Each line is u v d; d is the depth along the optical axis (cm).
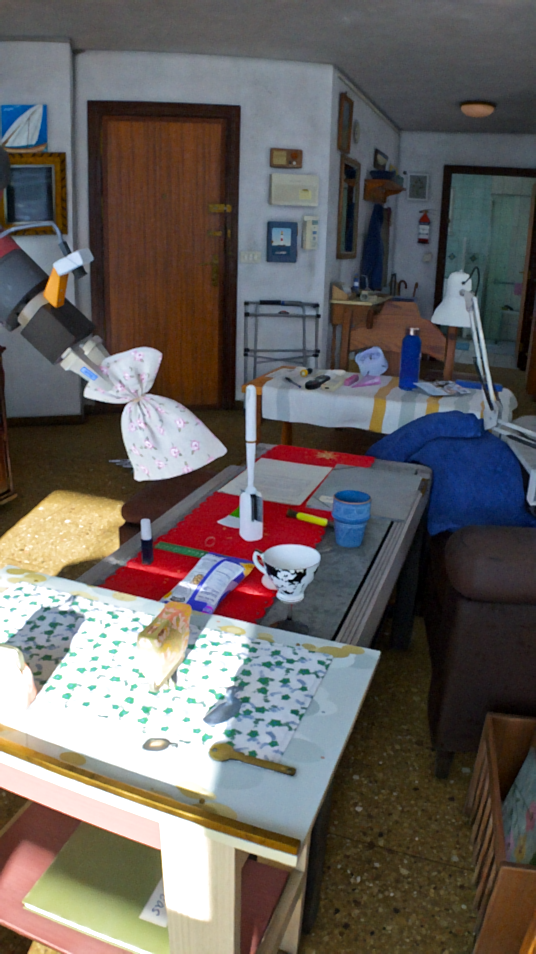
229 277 460.2
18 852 104.1
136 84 404.8
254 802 64.5
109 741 72.1
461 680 142.9
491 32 332.4
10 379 430.5
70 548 272.6
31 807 113.7
